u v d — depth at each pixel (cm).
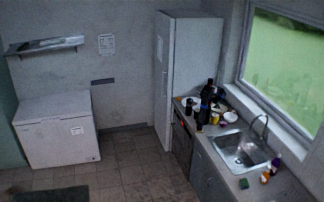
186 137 251.3
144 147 335.5
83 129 271.4
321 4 126.2
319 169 144.7
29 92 290.2
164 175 290.5
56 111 259.2
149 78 334.8
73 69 294.3
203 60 263.4
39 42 260.5
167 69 259.9
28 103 273.0
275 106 214.7
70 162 291.7
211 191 207.6
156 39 286.2
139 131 367.1
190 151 245.3
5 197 240.7
